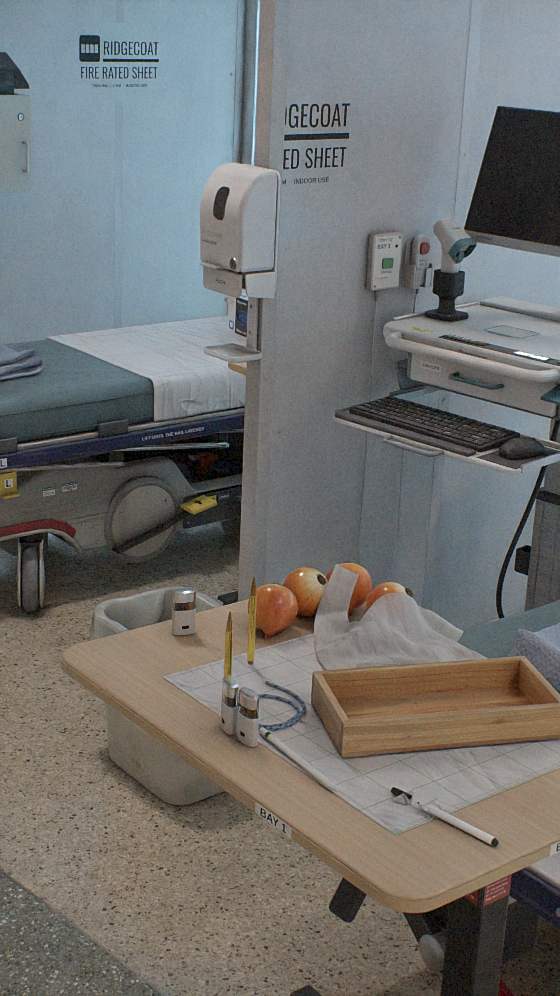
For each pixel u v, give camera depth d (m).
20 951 2.863
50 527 4.348
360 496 3.615
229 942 2.918
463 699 2.008
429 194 3.467
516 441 3.015
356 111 3.261
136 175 5.856
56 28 5.463
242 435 5.095
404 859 1.653
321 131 3.216
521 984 2.834
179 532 5.078
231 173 3.142
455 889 1.610
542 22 3.535
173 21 5.759
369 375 3.517
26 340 5.764
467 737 1.893
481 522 3.925
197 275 6.179
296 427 3.419
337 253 3.346
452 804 1.768
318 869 3.174
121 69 5.678
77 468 4.398
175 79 5.841
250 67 5.986
